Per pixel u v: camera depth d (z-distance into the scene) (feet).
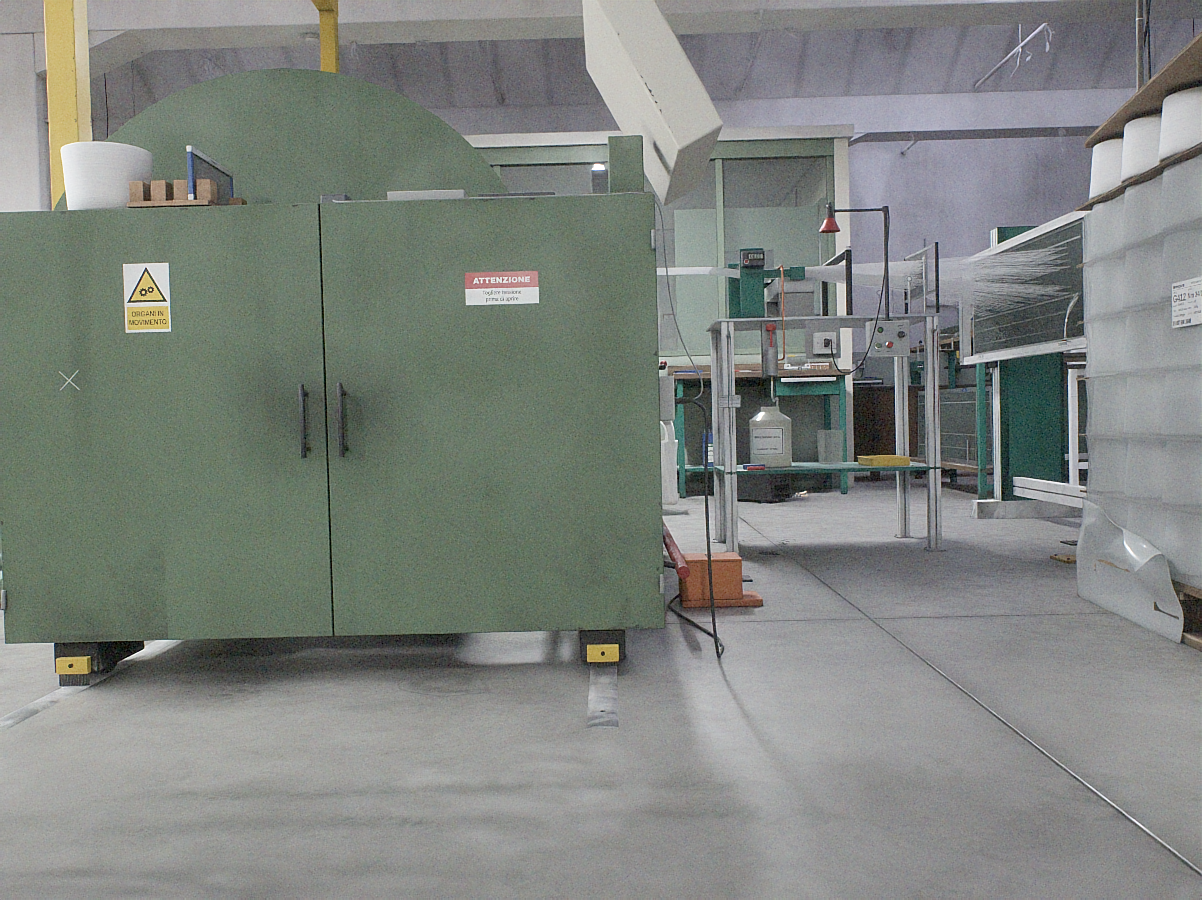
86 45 10.825
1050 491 16.225
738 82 34.879
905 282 14.523
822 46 33.757
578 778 5.540
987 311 16.888
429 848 4.684
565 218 7.602
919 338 44.048
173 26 22.514
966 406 22.611
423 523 7.677
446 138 8.730
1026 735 6.066
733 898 4.126
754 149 25.373
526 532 7.670
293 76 8.730
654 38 7.234
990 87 35.158
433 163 8.737
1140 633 8.662
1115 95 35.263
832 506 20.793
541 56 33.920
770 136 25.230
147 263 7.642
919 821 4.846
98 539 7.707
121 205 7.952
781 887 4.210
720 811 5.030
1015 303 15.730
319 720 6.747
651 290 7.610
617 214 7.597
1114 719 6.329
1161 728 6.131
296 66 34.107
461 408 7.650
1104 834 4.646
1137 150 9.033
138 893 4.307
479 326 7.631
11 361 7.677
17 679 8.074
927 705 6.729
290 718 6.810
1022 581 11.367
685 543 15.468
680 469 23.710
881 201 43.903
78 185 7.885
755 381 25.303
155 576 7.710
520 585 7.682
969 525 16.850
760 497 22.000
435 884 4.319
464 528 7.675
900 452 15.397
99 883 4.411
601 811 5.069
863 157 43.860
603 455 7.648
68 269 7.653
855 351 44.093
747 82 34.884
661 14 7.232
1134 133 9.072
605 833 4.801
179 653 8.851
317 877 4.415
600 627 7.684
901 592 10.882
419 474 7.667
